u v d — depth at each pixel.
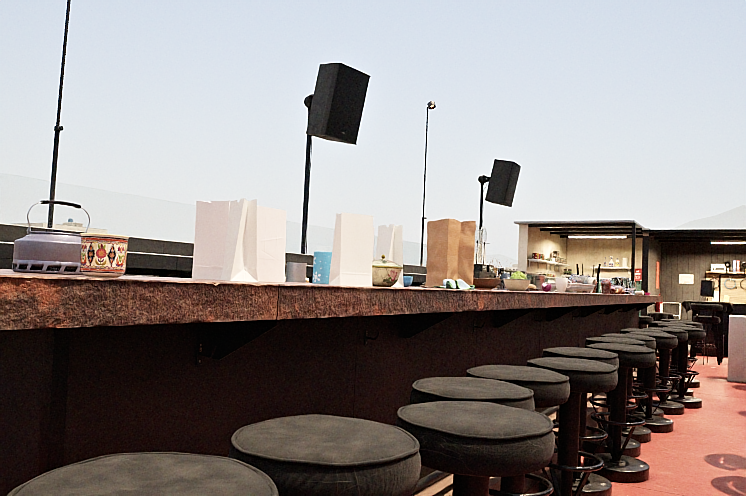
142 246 4.286
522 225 12.813
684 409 5.706
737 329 7.963
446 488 2.807
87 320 1.074
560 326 4.858
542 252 13.665
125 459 1.044
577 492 2.715
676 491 3.411
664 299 14.185
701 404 6.017
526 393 1.978
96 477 0.949
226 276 1.837
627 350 3.590
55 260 1.359
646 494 3.348
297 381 2.026
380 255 2.474
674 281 14.097
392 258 2.433
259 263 2.069
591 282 5.534
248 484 0.960
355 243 2.105
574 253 15.348
